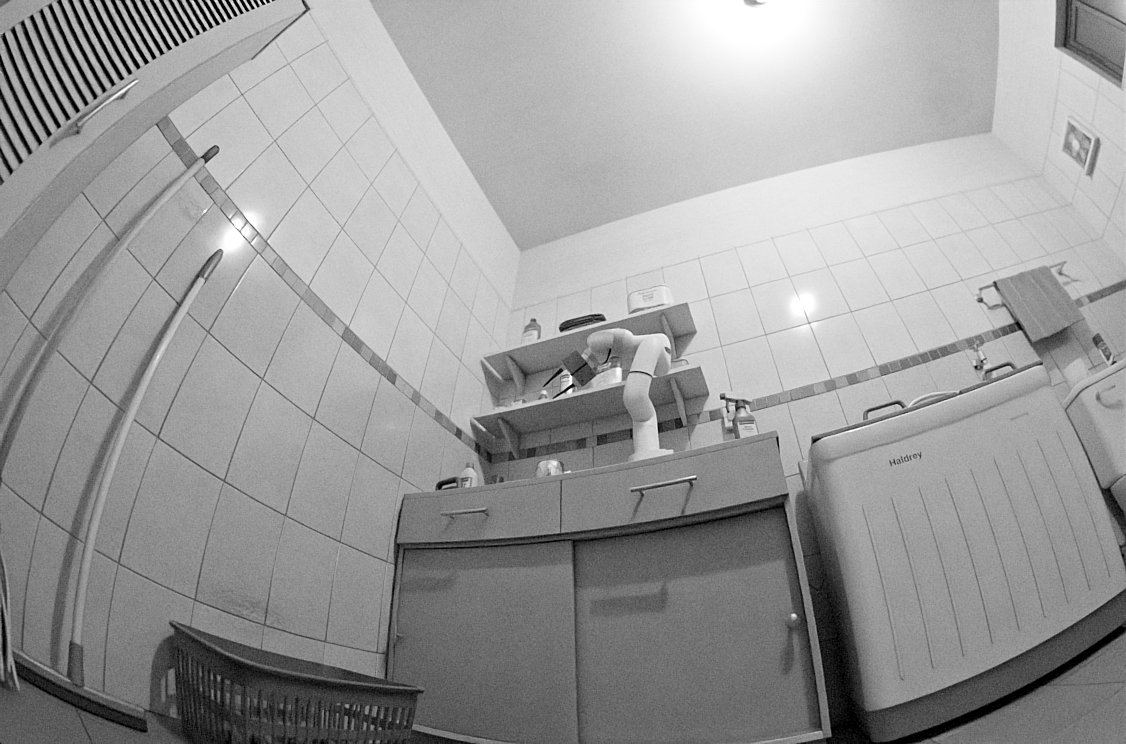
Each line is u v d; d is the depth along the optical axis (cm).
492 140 238.9
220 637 56.0
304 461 103.0
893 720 58.8
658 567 103.1
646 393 141.7
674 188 270.4
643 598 99.0
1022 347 142.5
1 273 21.9
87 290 41.8
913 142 241.5
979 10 166.4
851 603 81.5
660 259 249.7
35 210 26.2
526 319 253.6
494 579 111.2
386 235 164.4
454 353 194.6
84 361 46.1
